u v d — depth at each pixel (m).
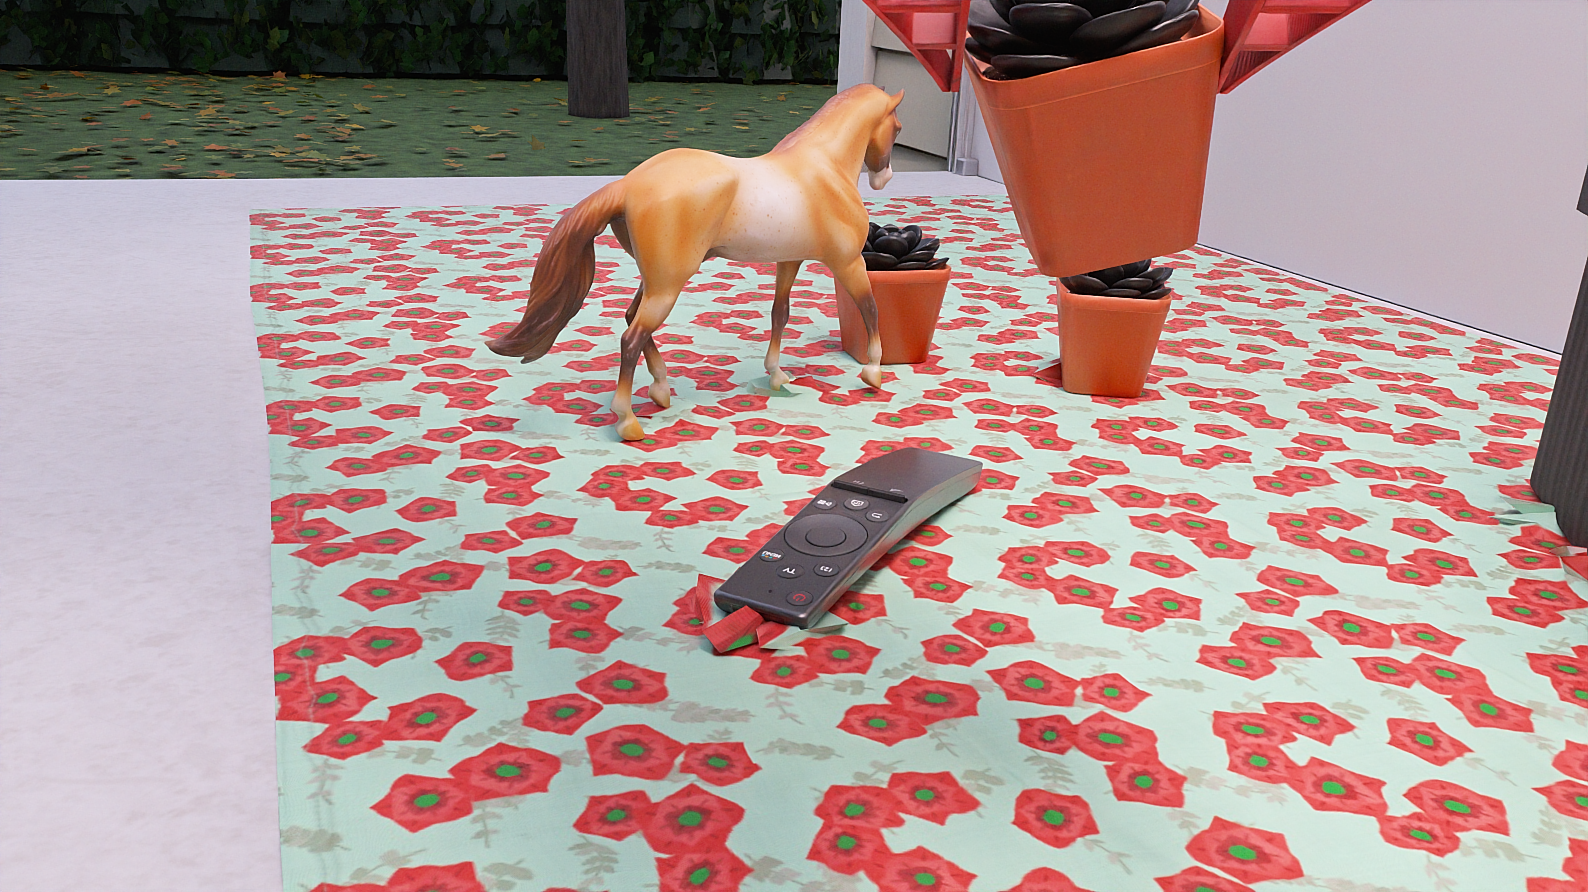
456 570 0.476
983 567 0.498
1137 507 0.562
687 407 0.652
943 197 1.325
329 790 0.349
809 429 0.639
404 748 0.369
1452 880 0.335
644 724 0.385
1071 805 0.357
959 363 0.760
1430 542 0.540
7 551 0.478
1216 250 1.122
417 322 0.792
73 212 1.057
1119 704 0.408
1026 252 1.076
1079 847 0.340
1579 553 0.516
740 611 0.437
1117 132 0.318
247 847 0.328
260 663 0.411
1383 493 0.591
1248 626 0.462
